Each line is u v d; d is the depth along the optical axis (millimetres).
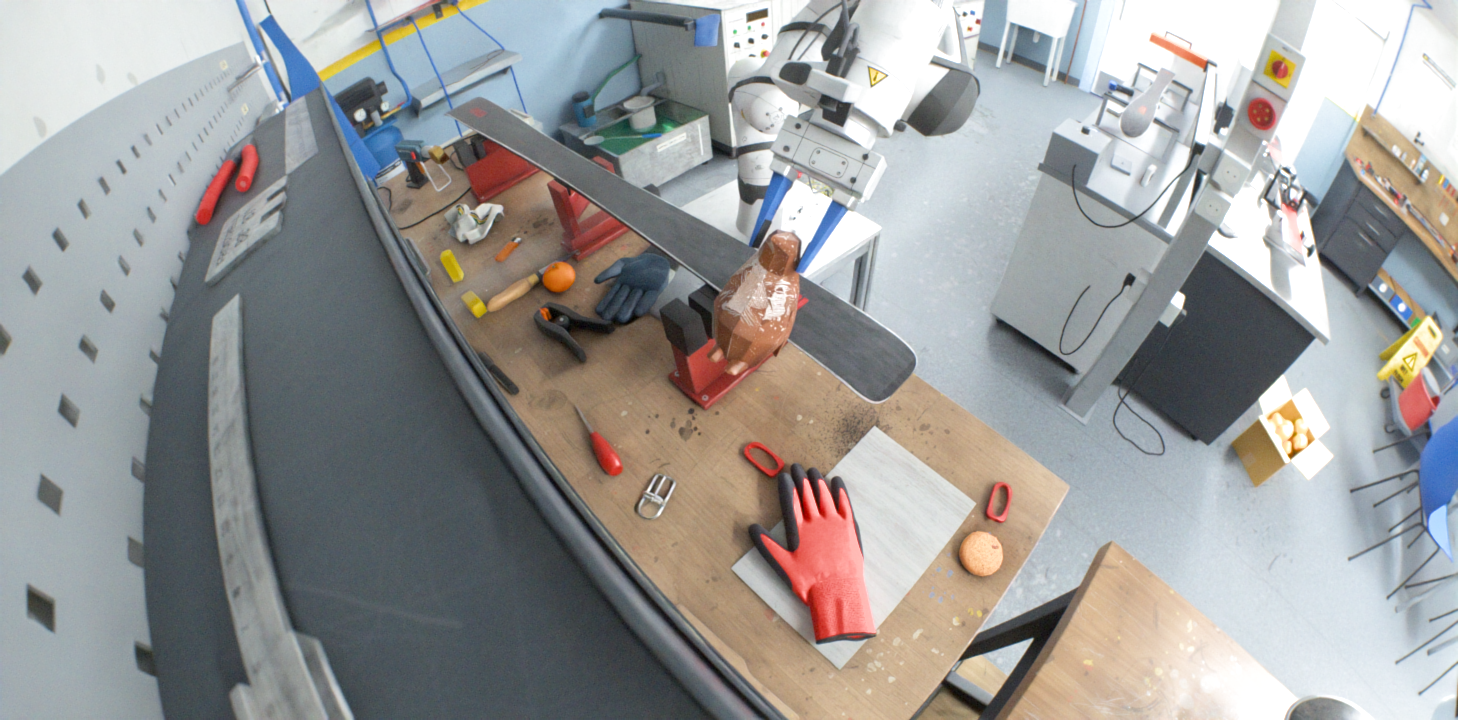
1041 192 1475
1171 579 1294
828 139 439
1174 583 1284
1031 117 3303
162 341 128
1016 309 1862
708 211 1223
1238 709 394
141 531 75
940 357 1924
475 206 1172
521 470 80
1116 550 579
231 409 96
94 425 68
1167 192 1343
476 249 1053
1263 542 1286
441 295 966
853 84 356
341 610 70
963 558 594
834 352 599
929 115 486
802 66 418
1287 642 1023
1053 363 1878
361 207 159
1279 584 1168
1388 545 1056
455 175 1302
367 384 103
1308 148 2281
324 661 63
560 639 70
